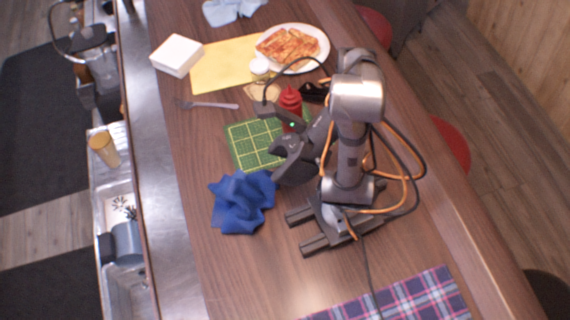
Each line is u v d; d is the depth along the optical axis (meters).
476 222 0.992
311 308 0.945
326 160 0.946
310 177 0.970
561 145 2.373
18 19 3.486
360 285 0.966
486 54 2.816
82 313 2.029
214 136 1.228
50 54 3.147
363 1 2.634
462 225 0.995
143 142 1.270
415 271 0.973
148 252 1.072
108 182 1.551
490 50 2.836
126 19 1.610
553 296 1.192
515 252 2.049
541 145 2.384
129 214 1.472
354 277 0.977
